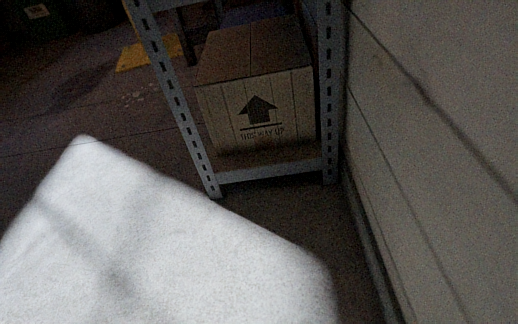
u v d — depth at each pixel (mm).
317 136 772
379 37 377
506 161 188
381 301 517
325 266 615
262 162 741
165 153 1033
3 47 2732
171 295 638
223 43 813
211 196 807
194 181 894
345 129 662
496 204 203
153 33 513
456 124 237
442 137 260
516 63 170
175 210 821
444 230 280
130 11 490
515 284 196
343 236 657
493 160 200
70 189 993
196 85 653
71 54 2247
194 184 884
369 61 430
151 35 516
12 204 999
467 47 210
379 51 384
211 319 583
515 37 168
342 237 655
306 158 719
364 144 521
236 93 662
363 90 480
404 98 328
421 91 284
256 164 741
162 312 614
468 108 219
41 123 1434
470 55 208
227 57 733
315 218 707
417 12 273
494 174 202
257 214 752
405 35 304
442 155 265
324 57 539
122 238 786
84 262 753
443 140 260
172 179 922
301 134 739
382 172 442
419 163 313
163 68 556
